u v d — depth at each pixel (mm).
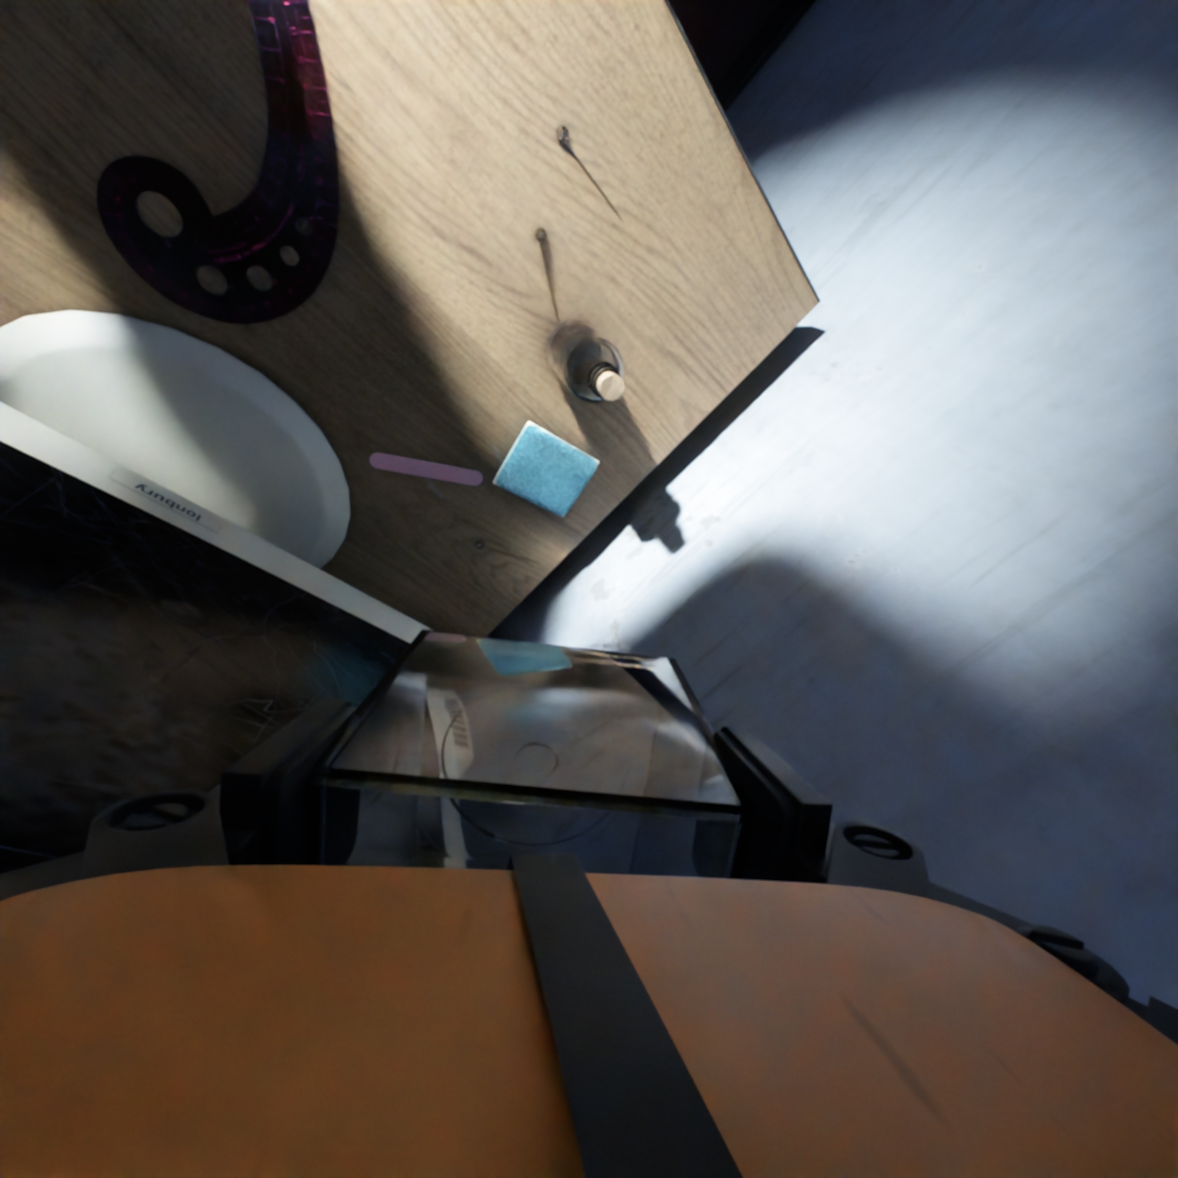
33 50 271
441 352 390
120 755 196
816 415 431
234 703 246
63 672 202
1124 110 377
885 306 438
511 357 405
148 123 294
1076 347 319
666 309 416
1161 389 281
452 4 299
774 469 434
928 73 553
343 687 303
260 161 312
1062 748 238
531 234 365
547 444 434
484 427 429
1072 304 334
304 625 314
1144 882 206
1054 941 71
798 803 89
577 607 521
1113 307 317
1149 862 208
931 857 250
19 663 194
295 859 88
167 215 314
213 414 358
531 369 414
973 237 411
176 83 289
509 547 496
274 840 80
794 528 393
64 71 277
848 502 372
